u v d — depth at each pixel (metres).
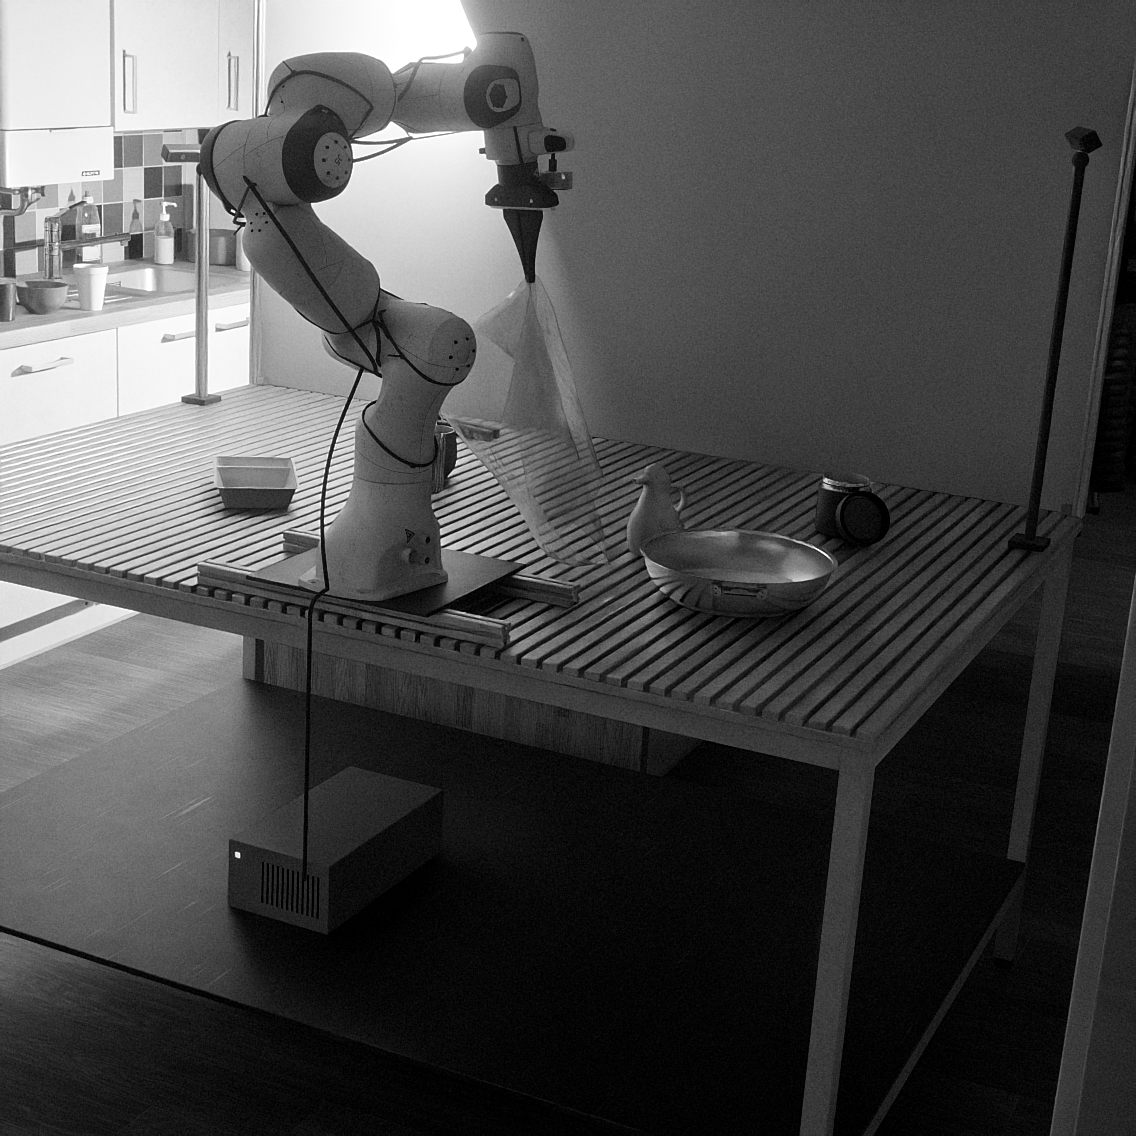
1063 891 4.004
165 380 5.241
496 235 3.807
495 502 3.262
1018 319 3.393
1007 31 3.285
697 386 3.694
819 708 2.392
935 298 3.450
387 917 3.207
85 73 5.046
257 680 4.291
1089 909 0.770
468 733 4.047
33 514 3.013
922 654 2.597
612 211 3.686
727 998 3.011
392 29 3.801
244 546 2.913
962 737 4.854
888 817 4.327
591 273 3.736
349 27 3.842
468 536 3.053
